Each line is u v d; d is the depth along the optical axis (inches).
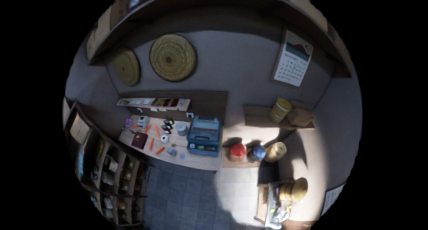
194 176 57.15
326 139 18.07
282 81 24.50
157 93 35.42
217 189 50.83
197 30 17.64
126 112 46.92
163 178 53.41
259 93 31.20
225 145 69.96
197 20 15.23
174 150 35.41
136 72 26.37
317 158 20.89
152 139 40.01
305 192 14.85
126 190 26.15
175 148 38.87
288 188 23.49
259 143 62.98
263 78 26.40
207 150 32.08
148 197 39.40
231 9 11.91
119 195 16.32
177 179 54.46
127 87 34.27
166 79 29.76
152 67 25.79
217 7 11.83
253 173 57.32
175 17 13.90
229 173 58.84
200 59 24.62
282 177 44.49
